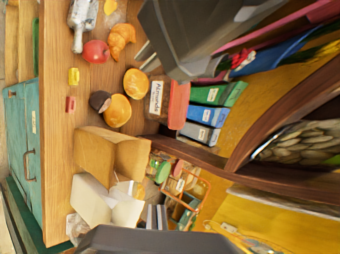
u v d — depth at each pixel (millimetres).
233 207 1854
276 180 250
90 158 404
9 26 774
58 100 392
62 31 315
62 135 438
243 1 91
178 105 429
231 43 1369
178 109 437
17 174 956
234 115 1699
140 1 349
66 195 536
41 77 365
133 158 367
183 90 415
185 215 2265
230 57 1513
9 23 764
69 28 317
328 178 262
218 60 1428
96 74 402
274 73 1484
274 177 262
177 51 126
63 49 338
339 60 208
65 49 340
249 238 1743
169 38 127
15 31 805
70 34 326
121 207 438
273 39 1457
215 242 70
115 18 343
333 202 220
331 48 1264
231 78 1643
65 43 333
